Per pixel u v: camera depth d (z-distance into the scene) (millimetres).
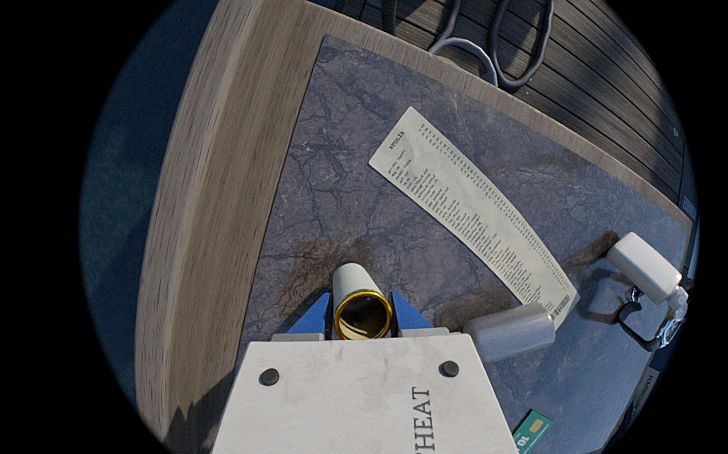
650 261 246
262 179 191
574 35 1217
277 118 188
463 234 234
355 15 964
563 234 264
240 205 189
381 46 199
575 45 1225
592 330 296
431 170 219
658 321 340
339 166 202
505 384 271
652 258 247
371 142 205
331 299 156
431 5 1027
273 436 71
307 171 197
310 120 192
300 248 202
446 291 238
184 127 107
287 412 78
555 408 300
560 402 300
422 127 213
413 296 231
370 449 70
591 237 275
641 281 245
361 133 203
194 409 177
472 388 88
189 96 106
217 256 165
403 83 205
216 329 195
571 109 1260
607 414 339
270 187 193
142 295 111
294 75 187
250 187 190
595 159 265
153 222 109
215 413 202
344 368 94
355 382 89
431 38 1046
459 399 85
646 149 1448
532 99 1196
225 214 160
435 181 222
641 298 316
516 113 234
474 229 236
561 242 264
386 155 209
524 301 261
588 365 304
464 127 222
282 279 202
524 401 283
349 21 190
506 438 73
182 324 129
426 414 80
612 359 317
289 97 188
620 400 343
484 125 227
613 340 311
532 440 296
